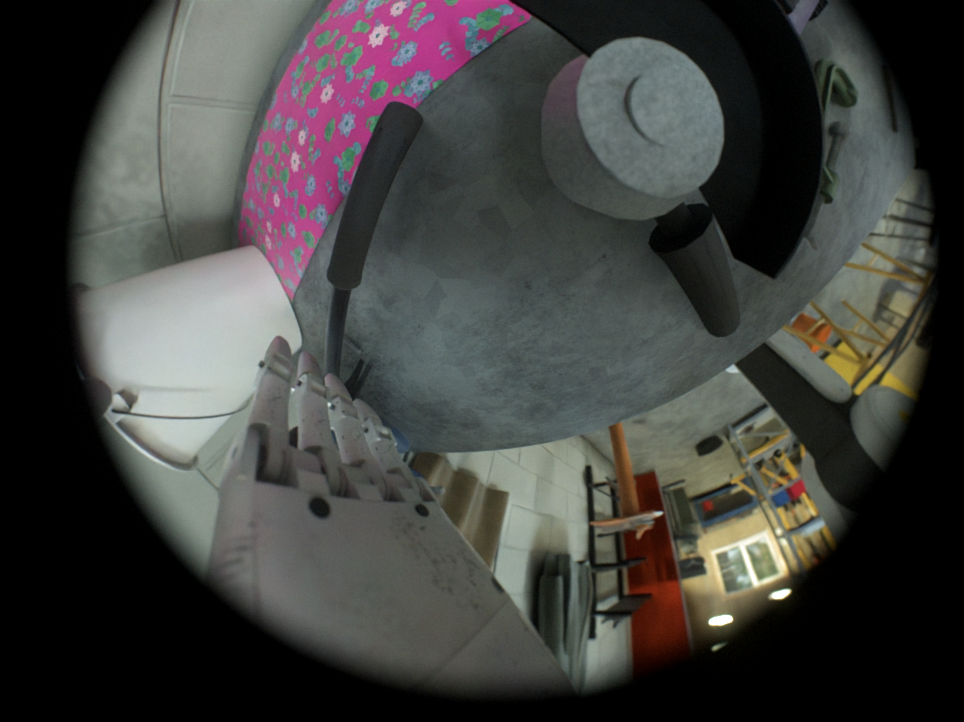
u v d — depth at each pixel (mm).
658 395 166
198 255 182
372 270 173
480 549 358
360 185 108
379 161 107
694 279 83
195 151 93
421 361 201
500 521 467
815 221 65
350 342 214
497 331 168
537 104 109
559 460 1060
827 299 624
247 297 164
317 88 120
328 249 177
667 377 157
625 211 70
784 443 639
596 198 70
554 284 146
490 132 120
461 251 150
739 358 135
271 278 208
